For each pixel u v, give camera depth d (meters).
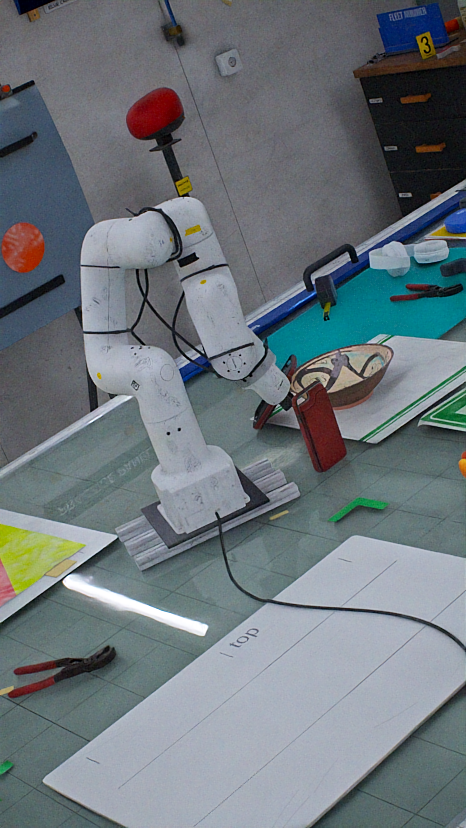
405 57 5.403
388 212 6.054
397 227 3.418
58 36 4.972
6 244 4.444
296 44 5.649
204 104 5.398
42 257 4.536
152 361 2.174
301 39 5.663
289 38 5.624
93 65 5.074
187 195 5.002
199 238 2.215
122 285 2.284
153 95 4.848
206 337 2.231
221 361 2.246
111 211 5.186
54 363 5.100
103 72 5.103
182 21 5.295
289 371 2.501
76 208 4.591
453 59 5.098
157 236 2.153
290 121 5.669
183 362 3.053
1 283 4.454
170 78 5.288
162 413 2.198
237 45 5.467
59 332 5.100
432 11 5.343
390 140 5.585
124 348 2.230
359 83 5.880
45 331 5.064
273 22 5.566
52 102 4.985
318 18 5.707
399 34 5.492
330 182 5.833
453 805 1.492
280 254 5.705
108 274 2.248
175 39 5.284
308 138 5.736
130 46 5.164
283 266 5.721
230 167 5.505
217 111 5.439
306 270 3.140
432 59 5.189
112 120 5.149
